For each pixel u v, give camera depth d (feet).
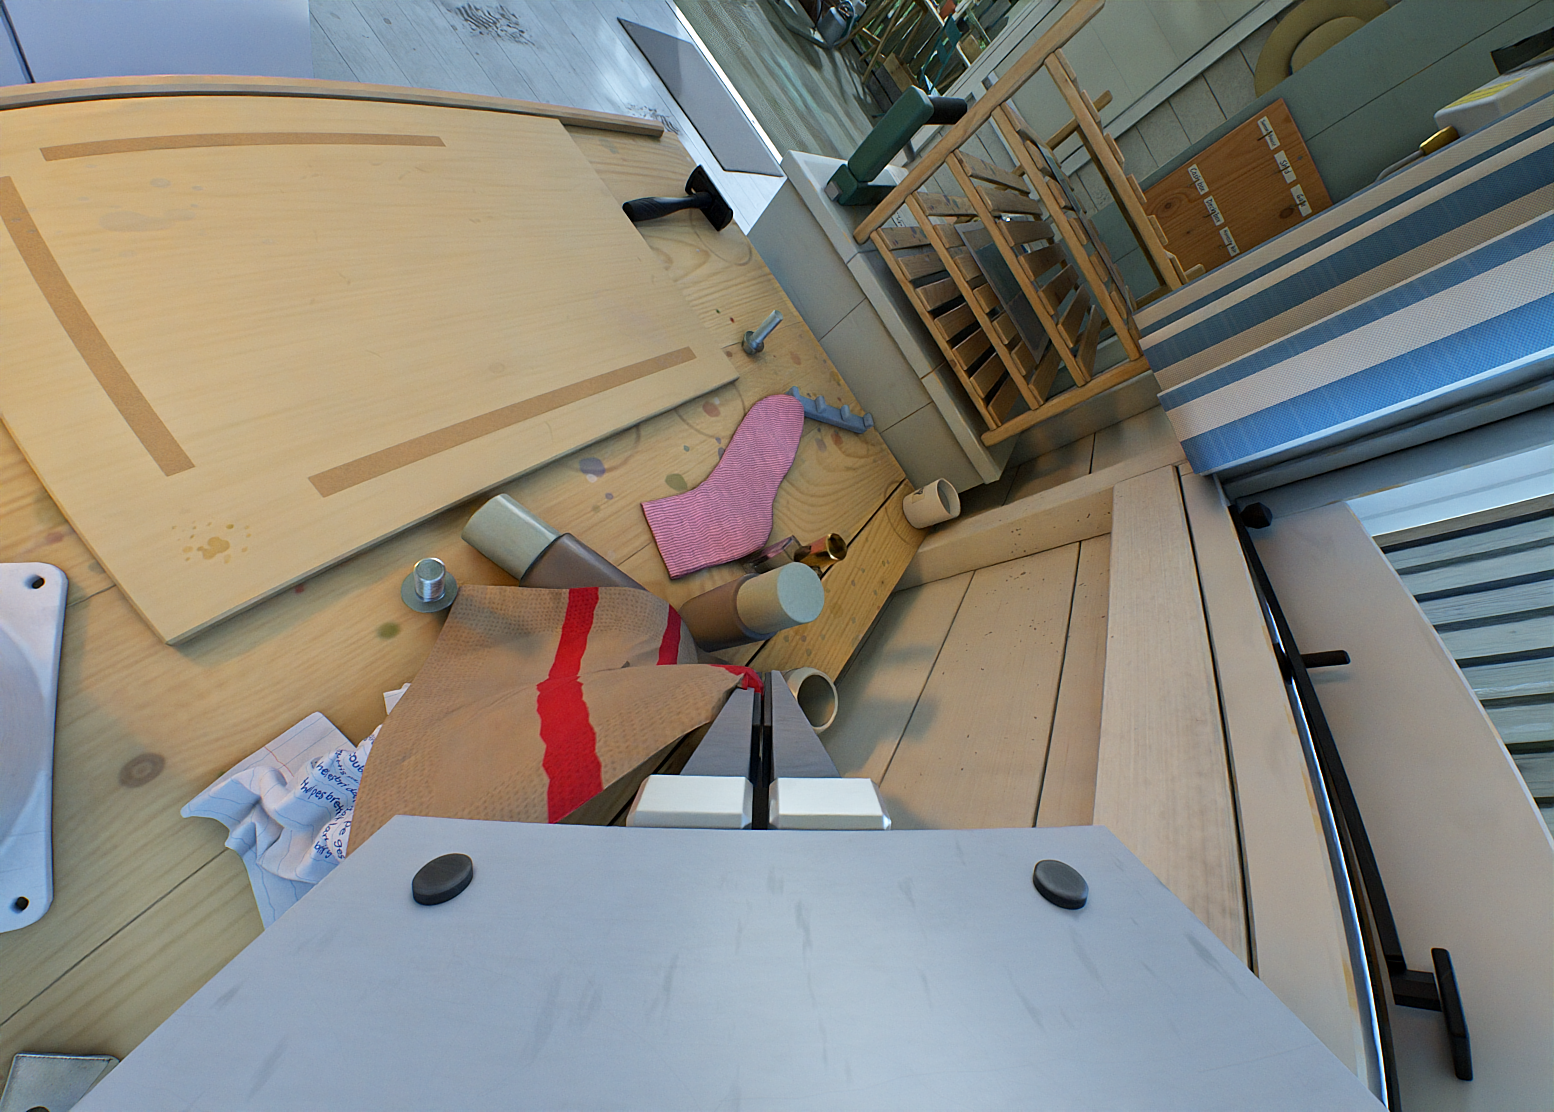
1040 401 1.570
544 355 0.961
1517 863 0.325
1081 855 0.186
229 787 0.492
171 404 0.567
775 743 0.310
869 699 1.321
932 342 1.773
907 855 0.185
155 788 0.476
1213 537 0.811
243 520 0.586
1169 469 1.090
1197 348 0.895
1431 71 1.606
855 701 1.357
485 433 0.834
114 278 0.553
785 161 1.563
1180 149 4.814
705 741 0.308
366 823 0.380
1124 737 0.597
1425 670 0.500
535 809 0.343
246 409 0.621
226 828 0.506
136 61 2.028
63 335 0.504
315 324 0.708
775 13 9.776
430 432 0.776
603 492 0.981
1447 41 1.524
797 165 1.550
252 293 0.662
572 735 0.403
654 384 1.125
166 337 0.579
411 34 3.641
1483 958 0.298
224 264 0.646
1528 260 0.480
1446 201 0.613
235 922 0.483
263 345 0.655
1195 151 2.221
